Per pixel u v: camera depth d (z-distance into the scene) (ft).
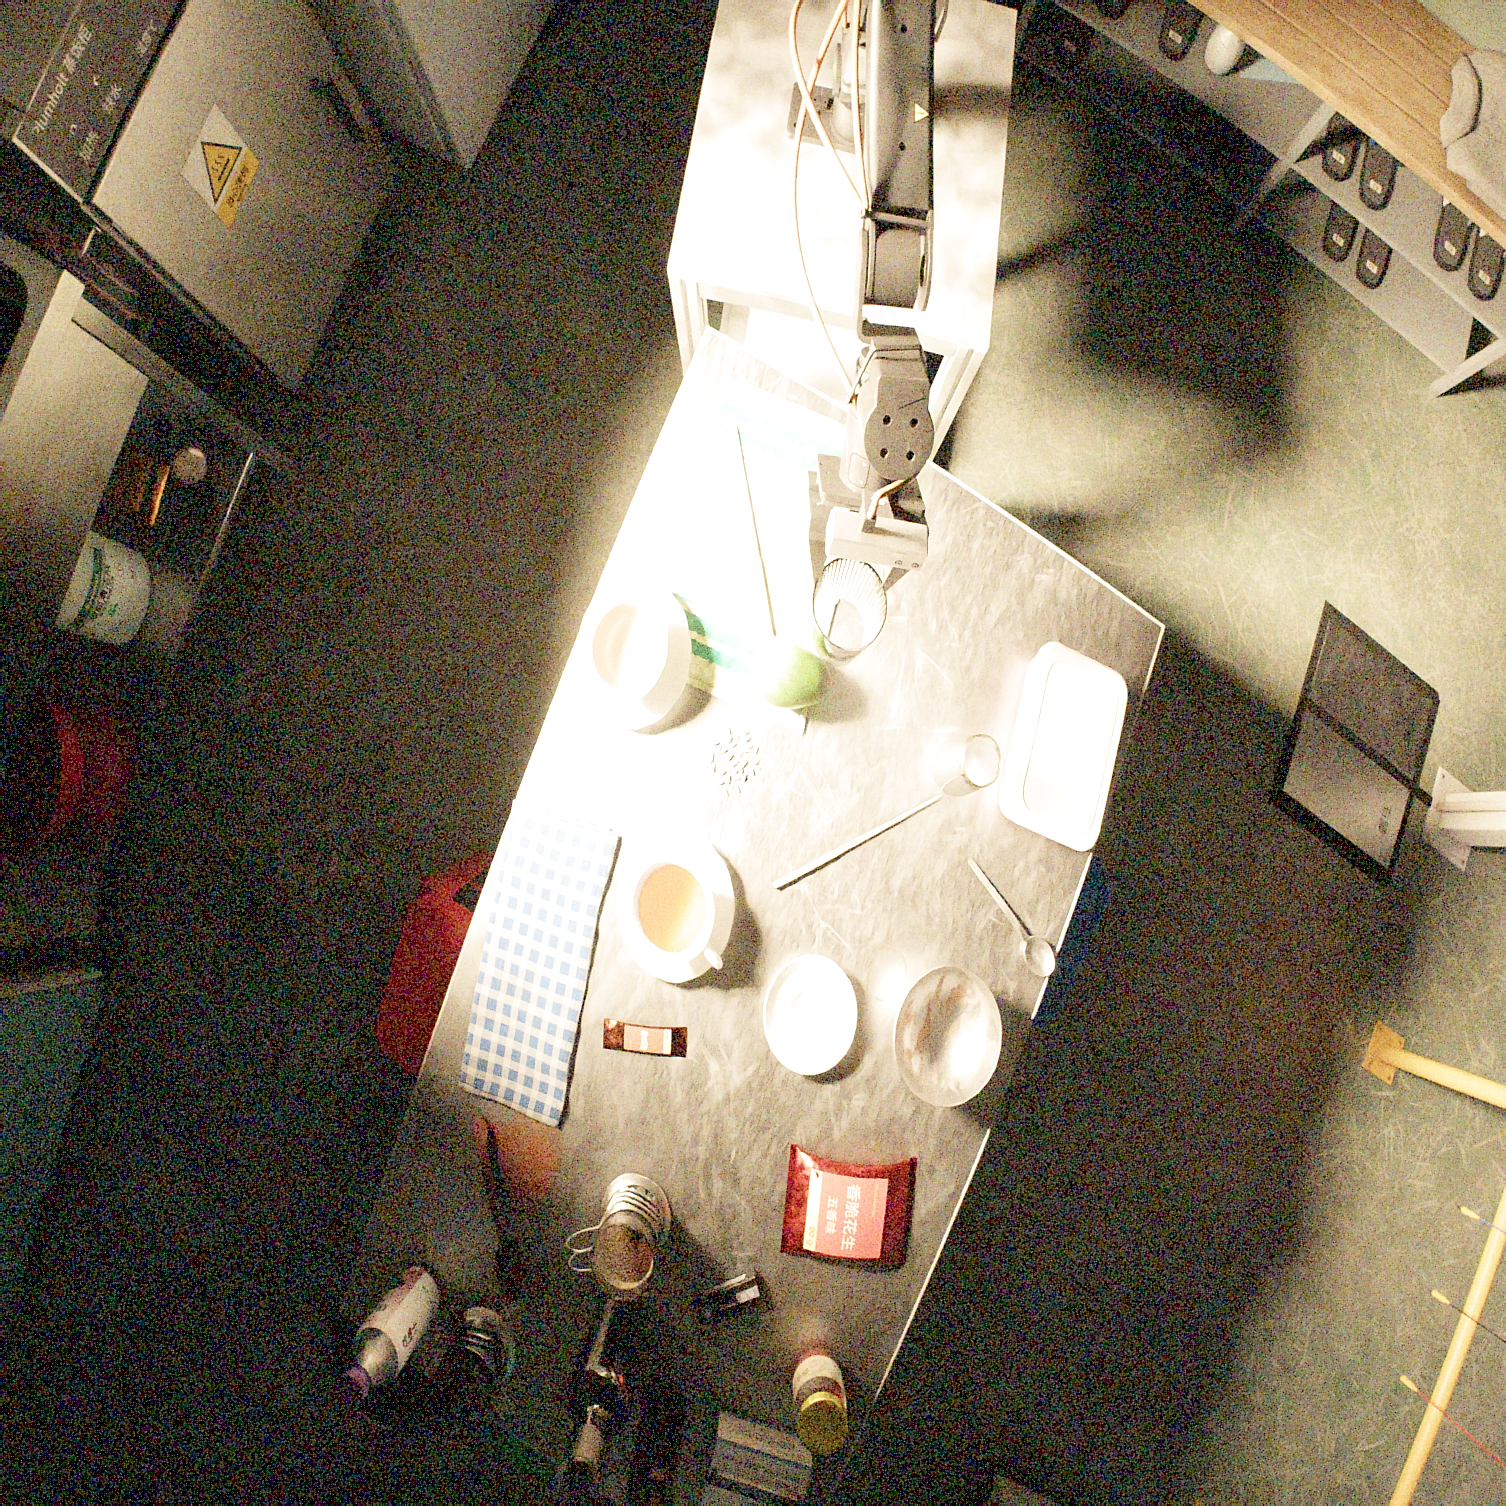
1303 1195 5.711
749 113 3.503
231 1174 5.747
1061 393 6.013
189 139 3.871
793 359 5.183
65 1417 5.639
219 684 5.929
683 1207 3.370
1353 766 5.837
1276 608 5.932
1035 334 6.036
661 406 6.013
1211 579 5.943
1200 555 5.952
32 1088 5.024
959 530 3.501
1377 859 5.801
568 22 6.185
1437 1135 5.723
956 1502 5.614
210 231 4.265
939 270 3.463
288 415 6.029
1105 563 5.950
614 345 6.038
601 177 6.109
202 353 6.062
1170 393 6.015
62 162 3.249
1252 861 5.840
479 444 6.006
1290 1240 5.695
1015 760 3.255
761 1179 3.375
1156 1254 5.701
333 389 6.036
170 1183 5.742
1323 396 6.017
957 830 3.441
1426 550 5.954
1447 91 4.611
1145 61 5.301
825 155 3.491
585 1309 3.348
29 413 3.490
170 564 5.310
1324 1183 5.714
